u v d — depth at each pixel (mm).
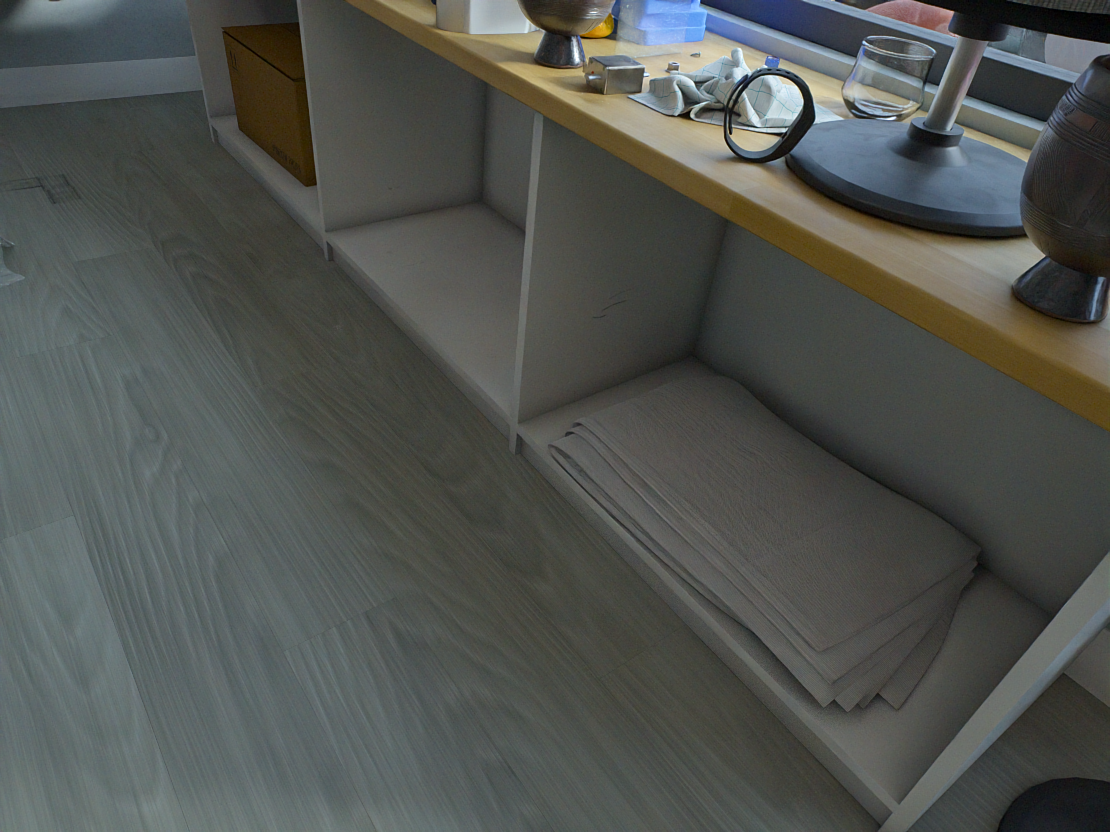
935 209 672
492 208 1811
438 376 1407
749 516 1059
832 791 885
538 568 1089
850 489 1108
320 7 1389
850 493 1101
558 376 1215
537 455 1225
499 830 817
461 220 1747
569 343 1185
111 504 1105
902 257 633
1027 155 859
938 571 1015
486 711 917
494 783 854
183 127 2166
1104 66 532
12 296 1469
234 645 952
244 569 1040
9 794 802
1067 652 692
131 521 1085
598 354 1245
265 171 1842
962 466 1059
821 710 885
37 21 2087
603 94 887
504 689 941
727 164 757
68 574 1009
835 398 1193
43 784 812
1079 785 904
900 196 684
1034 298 581
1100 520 939
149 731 863
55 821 786
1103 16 552
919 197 684
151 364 1354
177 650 941
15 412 1230
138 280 1554
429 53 1557
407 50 1527
